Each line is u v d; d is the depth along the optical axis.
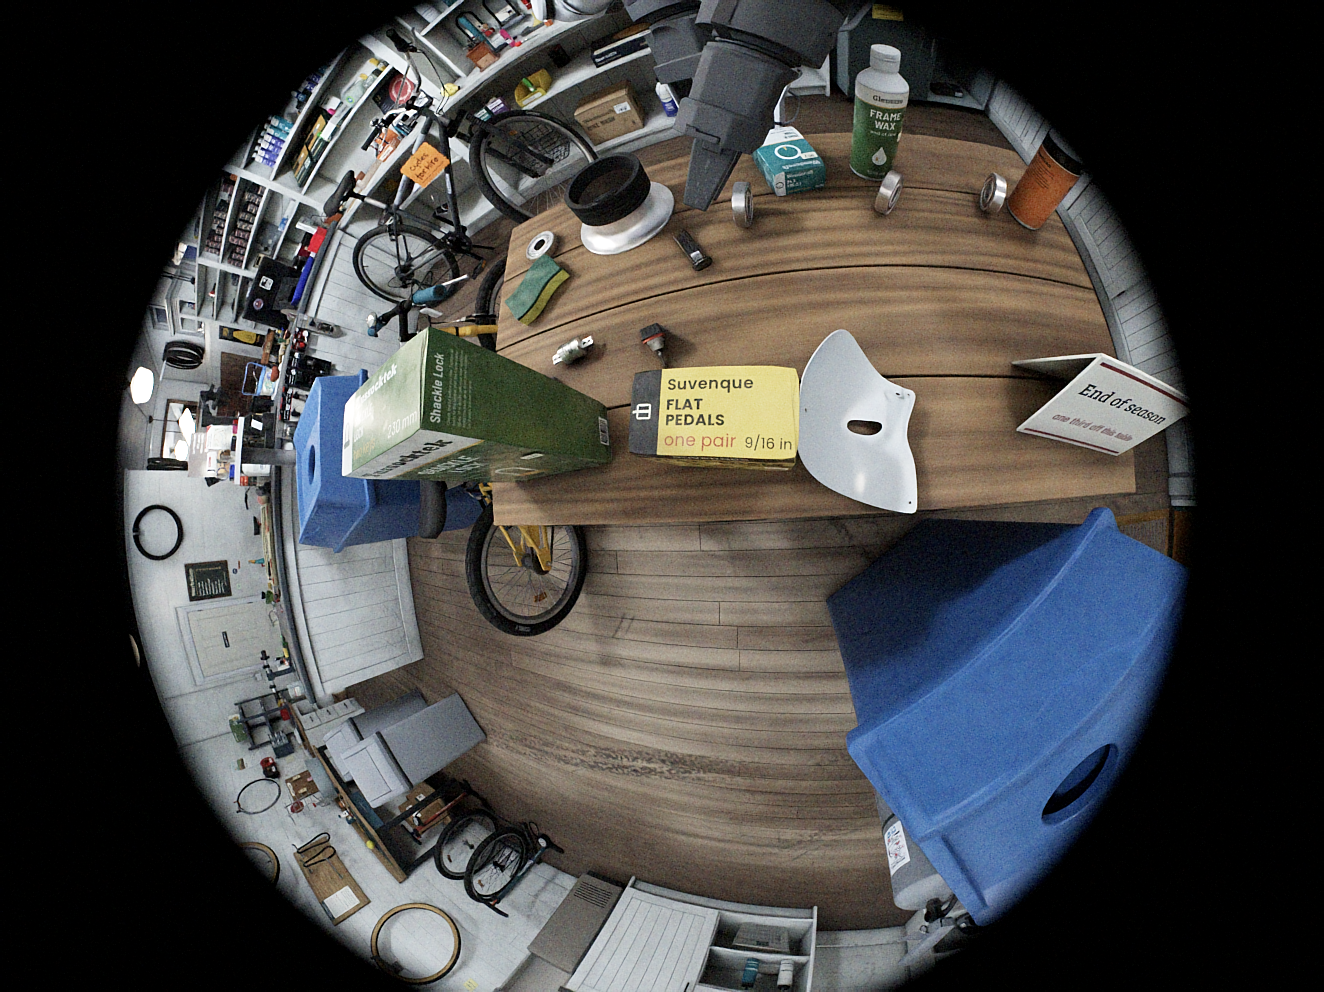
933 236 0.249
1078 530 0.212
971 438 0.257
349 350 1.368
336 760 1.085
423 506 0.740
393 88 0.548
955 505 0.266
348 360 1.372
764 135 0.145
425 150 0.685
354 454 0.215
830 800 0.896
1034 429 0.213
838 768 0.899
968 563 0.450
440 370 0.181
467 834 1.651
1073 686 0.125
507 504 0.479
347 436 0.225
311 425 0.730
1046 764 0.116
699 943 0.729
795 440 0.224
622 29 0.558
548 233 0.440
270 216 0.860
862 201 0.280
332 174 0.908
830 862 0.854
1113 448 0.153
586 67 0.691
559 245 0.449
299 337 1.019
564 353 0.408
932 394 0.273
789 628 0.994
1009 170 0.165
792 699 0.982
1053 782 0.110
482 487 0.924
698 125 0.119
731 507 0.359
